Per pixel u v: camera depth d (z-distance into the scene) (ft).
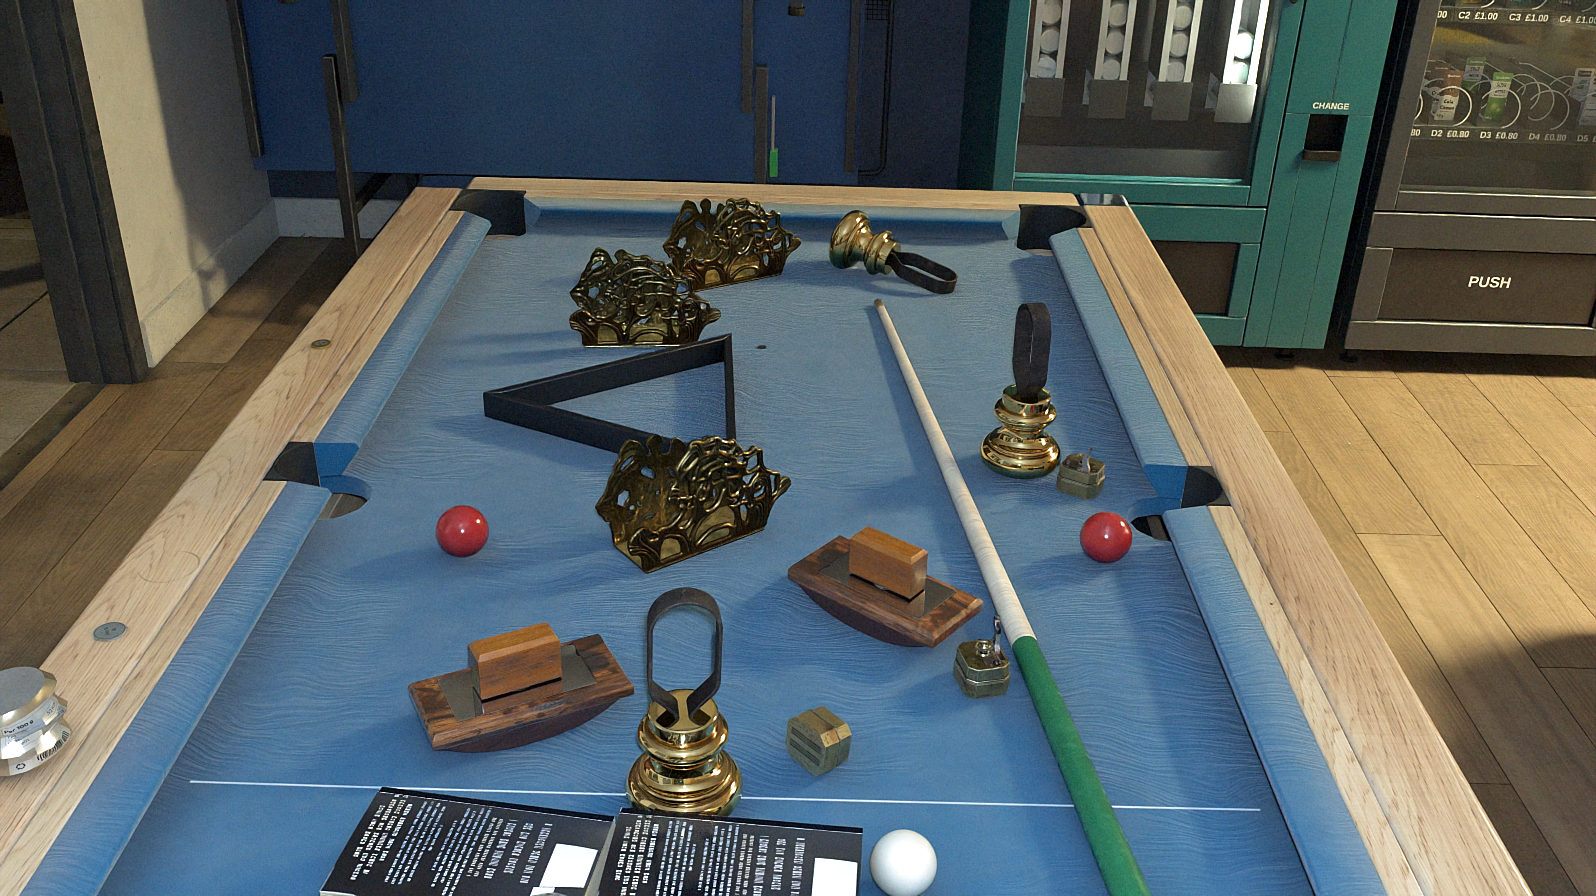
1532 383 11.913
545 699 3.710
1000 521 4.775
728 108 11.505
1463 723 7.927
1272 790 3.637
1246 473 4.826
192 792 3.527
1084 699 3.948
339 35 11.052
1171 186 11.201
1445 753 3.569
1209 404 5.285
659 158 11.707
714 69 11.356
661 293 5.827
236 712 3.802
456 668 3.998
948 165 13.861
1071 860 3.404
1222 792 3.627
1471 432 11.084
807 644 4.141
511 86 11.433
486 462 5.039
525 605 4.276
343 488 4.957
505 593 4.329
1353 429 11.077
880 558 4.152
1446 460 10.666
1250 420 5.178
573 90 11.445
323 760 3.645
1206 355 5.673
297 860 3.336
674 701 3.395
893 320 6.248
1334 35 10.631
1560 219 11.298
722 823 3.279
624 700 3.893
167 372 11.426
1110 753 3.750
